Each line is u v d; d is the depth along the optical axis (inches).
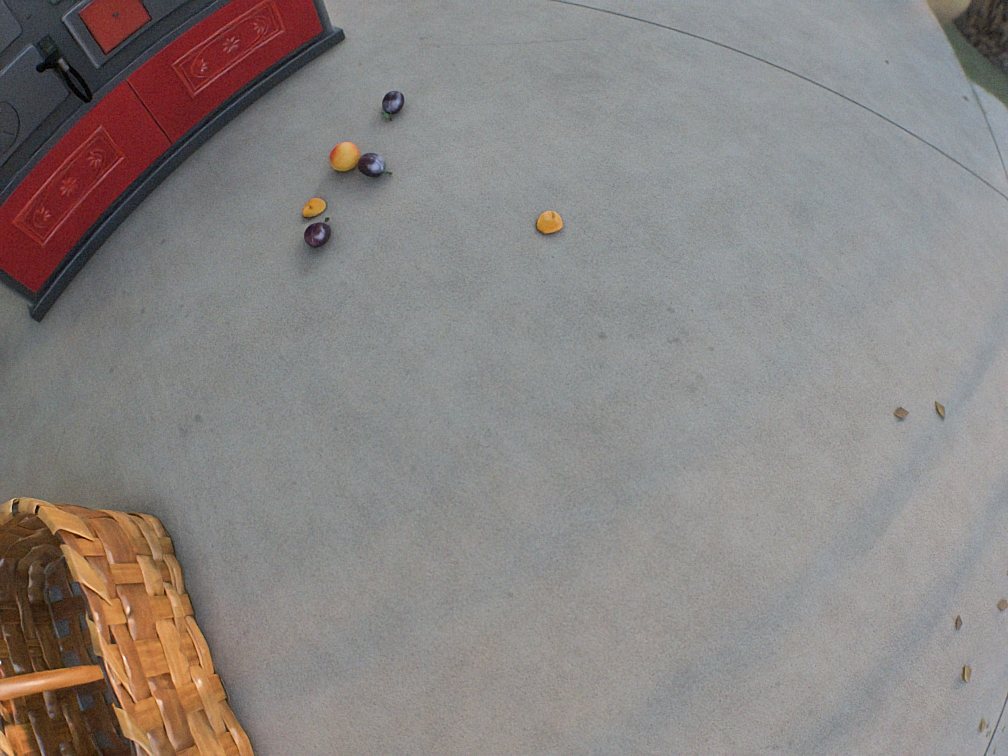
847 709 15.35
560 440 21.36
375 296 24.51
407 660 17.93
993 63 37.67
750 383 21.90
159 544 18.55
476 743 16.39
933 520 18.38
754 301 23.56
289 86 32.49
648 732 16.19
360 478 21.04
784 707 15.92
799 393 21.56
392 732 16.61
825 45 33.90
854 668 16.14
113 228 27.88
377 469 21.18
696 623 17.96
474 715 16.91
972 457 19.34
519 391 22.30
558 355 22.87
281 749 16.07
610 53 32.02
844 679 16.01
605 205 26.12
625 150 27.77
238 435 21.97
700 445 20.94
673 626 17.99
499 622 18.50
